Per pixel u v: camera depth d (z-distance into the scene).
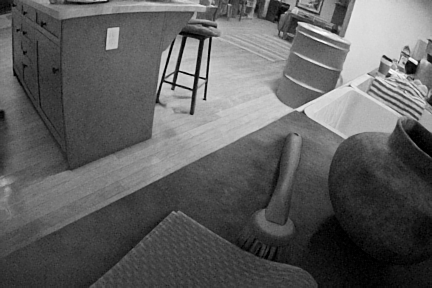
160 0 1.491
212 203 0.283
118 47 1.331
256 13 10.190
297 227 0.277
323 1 8.374
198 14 4.309
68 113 1.298
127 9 1.217
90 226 0.224
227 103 2.626
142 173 1.623
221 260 0.214
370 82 1.091
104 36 1.228
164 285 0.185
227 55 3.984
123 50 1.367
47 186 1.345
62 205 1.277
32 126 1.726
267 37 5.995
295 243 0.258
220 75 3.212
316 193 0.329
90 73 1.284
